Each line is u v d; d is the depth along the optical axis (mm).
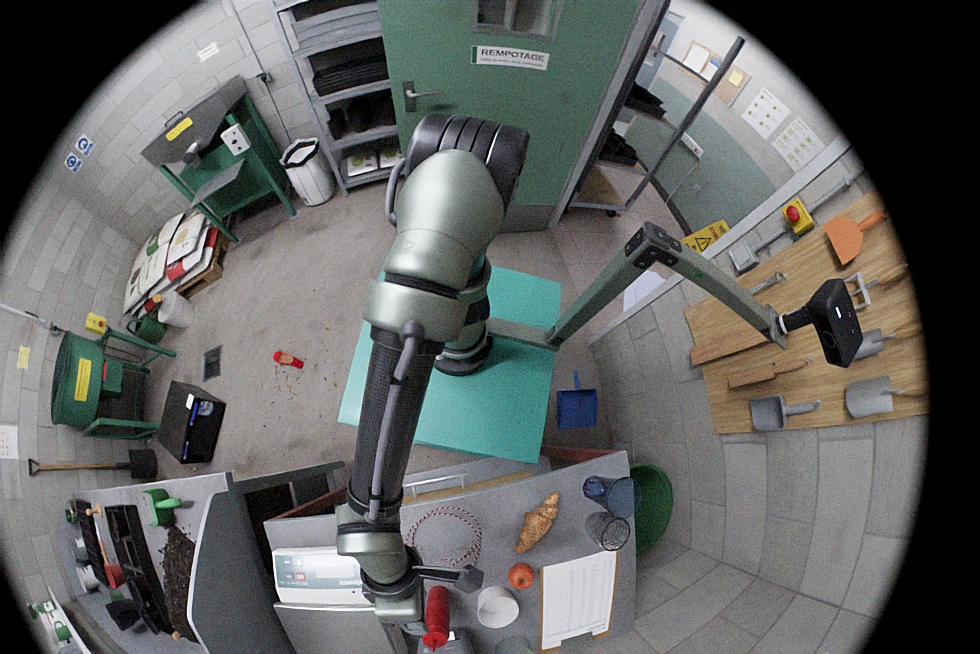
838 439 175
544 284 685
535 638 543
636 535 999
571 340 1505
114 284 970
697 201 1303
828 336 87
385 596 231
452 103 618
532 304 678
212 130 561
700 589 542
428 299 126
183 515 521
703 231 1258
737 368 533
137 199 730
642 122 1275
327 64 634
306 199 1511
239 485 593
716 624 361
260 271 1565
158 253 1105
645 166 1646
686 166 1181
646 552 943
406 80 480
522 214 1397
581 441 1444
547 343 571
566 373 1484
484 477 1208
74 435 619
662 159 881
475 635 546
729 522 591
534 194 1222
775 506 390
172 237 1239
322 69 637
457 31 276
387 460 174
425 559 571
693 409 783
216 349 1508
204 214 1137
